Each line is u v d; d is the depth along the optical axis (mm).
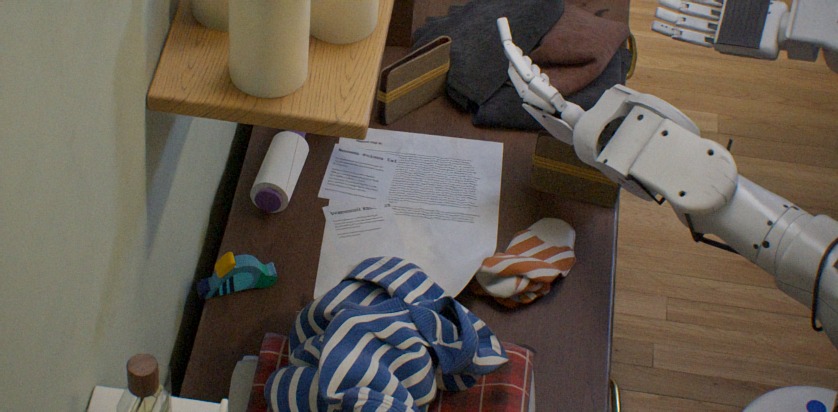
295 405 1718
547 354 1966
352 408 1659
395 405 1657
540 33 2230
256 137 2194
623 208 3326
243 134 2327
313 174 2152
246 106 1599
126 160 1560
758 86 3597
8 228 1186
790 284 1777
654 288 3183
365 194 2130
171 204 1833
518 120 2214
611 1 2424
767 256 1787
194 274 2065
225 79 1623
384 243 2074
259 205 2077
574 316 2008
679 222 3307
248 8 1536
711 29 2310
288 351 1866
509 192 2147
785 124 3519
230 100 1603
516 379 1849
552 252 2072
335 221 2096
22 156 1196
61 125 1296
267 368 1843
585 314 2011
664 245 3262
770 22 2279
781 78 3619
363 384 1685
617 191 2117
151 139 1666
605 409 1915
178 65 1634
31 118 1205
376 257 1900
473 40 2269
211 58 1643
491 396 1831
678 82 3594
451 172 2166
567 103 1958
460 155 2189
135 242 1659
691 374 3044
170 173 1800
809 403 2537
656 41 3684
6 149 1152
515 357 1873
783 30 2257
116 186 1531
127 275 1642
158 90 1608
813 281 1753
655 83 3588
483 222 2107
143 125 1616
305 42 1588
